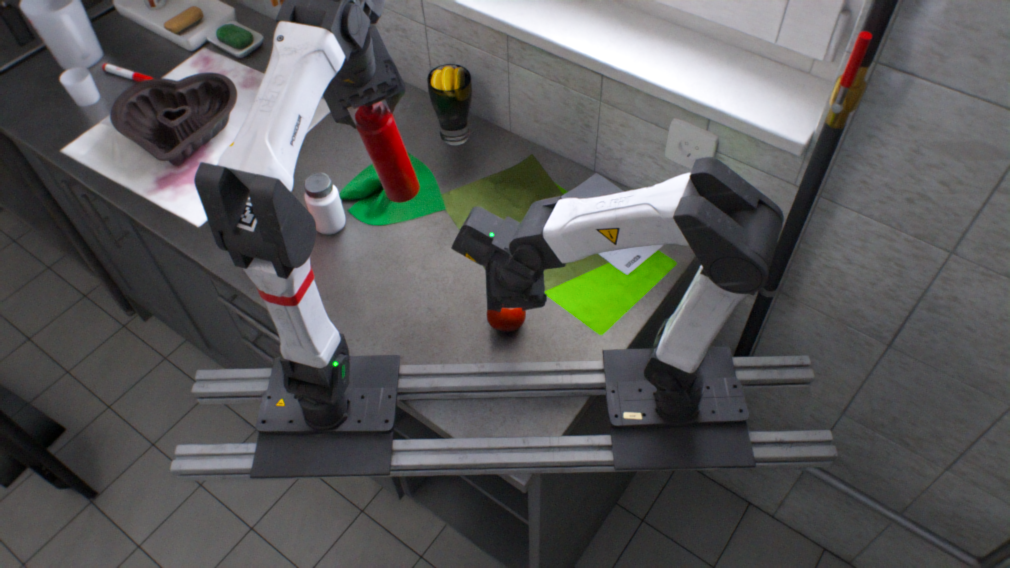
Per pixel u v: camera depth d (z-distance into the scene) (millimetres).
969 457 1392
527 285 1023
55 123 1618
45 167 1815
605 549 1936
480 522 1816
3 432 1788
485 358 1237
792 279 1363
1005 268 1092
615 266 1344
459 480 1881
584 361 1182
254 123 791
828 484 1610
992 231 1066
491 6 1355
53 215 2039
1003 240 1065
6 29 2358
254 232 817
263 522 2002
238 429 2168
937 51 949
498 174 1491
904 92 1009
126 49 1771
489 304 1110
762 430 1740
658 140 1336
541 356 1237
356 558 1939
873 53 940
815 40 1156
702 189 815
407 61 1625
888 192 1125
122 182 1504
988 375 1239
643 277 1328
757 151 1221
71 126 1611
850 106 997
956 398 1315
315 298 951
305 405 1064
